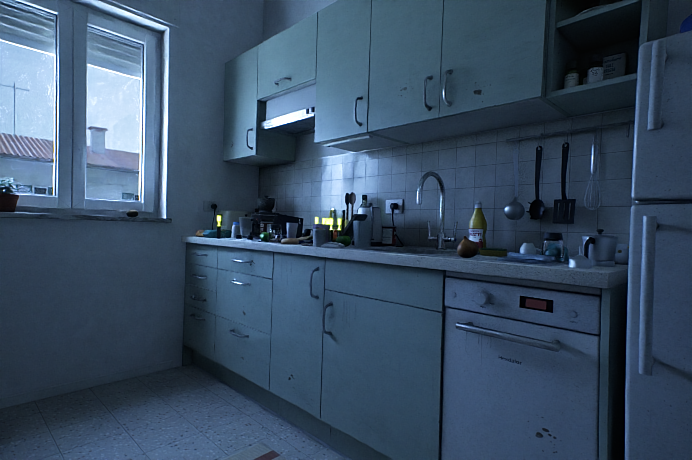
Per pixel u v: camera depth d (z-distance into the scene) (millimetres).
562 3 1419
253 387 2282
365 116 1950
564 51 1454
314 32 2235
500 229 1793
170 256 2743
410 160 2149
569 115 1589
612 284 1023
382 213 2282
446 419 1337
